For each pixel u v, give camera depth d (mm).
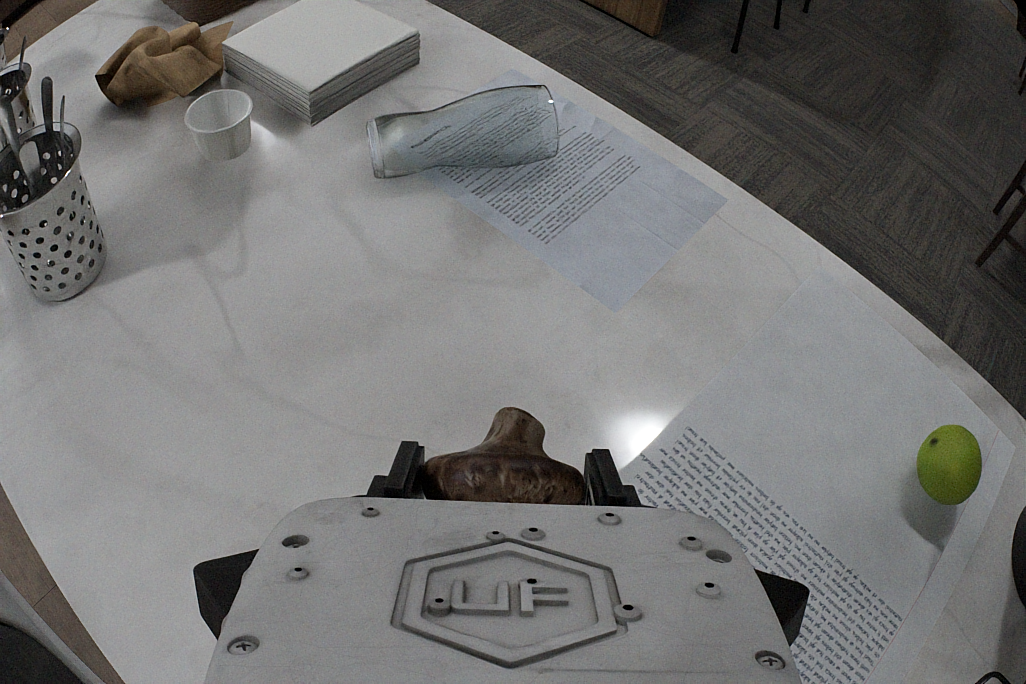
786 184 2096
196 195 674
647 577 129
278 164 707
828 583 520
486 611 115
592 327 634
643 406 595
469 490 201
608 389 600
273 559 130
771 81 2423
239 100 707
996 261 2071
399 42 774
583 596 123
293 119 748
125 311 590
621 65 2341
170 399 550
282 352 586
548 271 664
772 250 714
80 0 2448
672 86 2307
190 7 820
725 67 2428
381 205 688
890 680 474
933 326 1853
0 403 521
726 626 114
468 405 578
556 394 593
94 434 522
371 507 150
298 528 142
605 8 2512
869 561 533
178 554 481
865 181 2172
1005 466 597
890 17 3044
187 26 779
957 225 2134
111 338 573
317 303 617
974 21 3518
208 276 621
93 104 747
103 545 474
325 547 135
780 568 525
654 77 2324
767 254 710
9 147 516
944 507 566
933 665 480
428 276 646
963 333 1856
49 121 513
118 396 544
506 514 152
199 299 606
